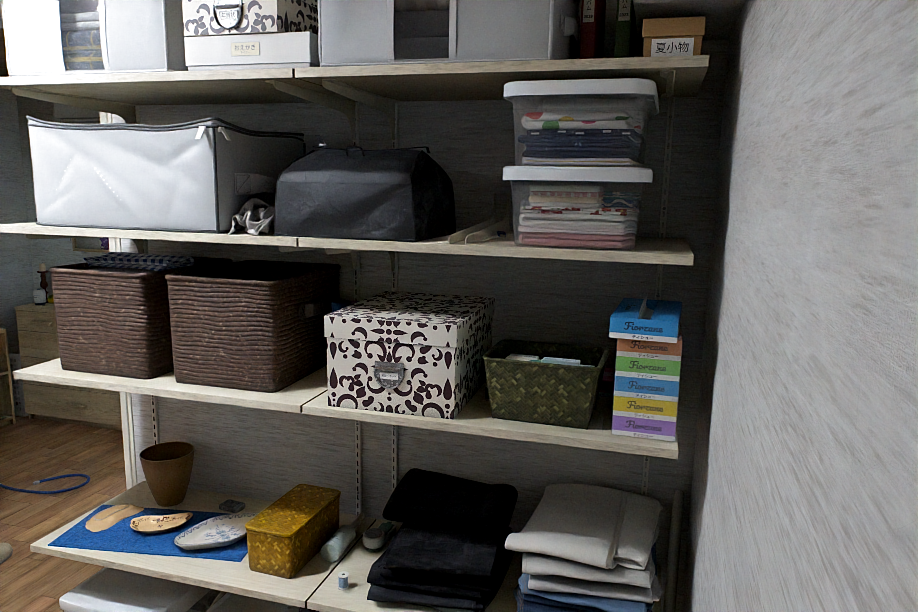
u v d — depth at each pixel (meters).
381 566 1.607
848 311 0.437
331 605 1.549
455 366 1.394
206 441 2.091
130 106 1.940
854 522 0.395
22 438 4.562
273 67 1.386
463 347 1.448
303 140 1.794
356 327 1.428
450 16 1.262
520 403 1.388
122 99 1.804
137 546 1.774
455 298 1.685
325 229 1.411
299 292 1.629
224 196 1.482
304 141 1.838
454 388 1.397
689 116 1.563
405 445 1.904
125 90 1.615
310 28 1.479
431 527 1.669
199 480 2.123
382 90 1.530
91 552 1.749
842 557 0.413
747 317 0.903
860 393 0.401
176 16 1.456
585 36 1.407
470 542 1.609
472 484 1.798
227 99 1.760
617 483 1.752
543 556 1.470
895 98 0.375
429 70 1.283
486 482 1.854
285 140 1.711
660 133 1.586
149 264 1.704
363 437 1.937
